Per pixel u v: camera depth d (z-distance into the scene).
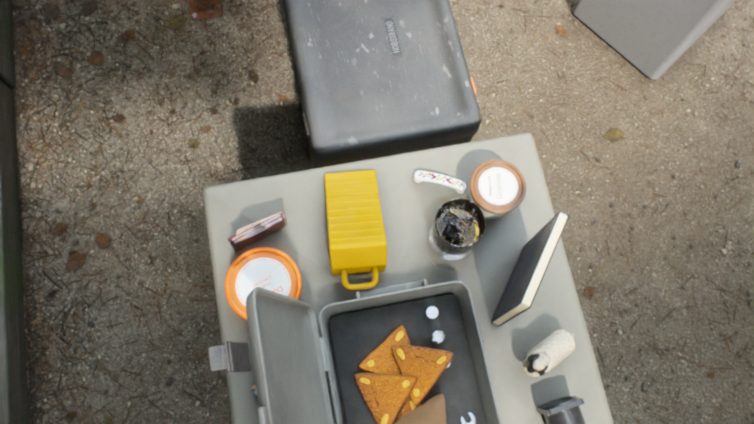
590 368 1.105
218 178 1.971
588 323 1.879
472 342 1.081
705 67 2.122
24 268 1.877
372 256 1.068
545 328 1.122
